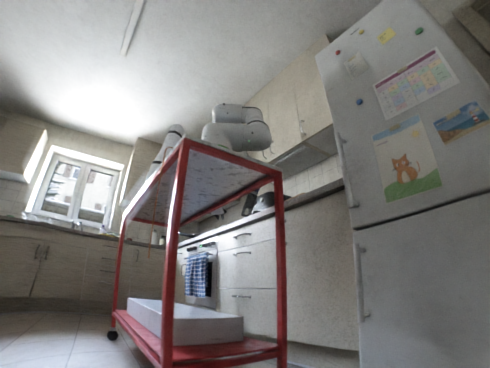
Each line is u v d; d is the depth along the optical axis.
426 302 0.563
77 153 2.984
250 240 1.512
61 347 1.011
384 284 0.692
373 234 0.783
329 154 1.889
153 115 2.870
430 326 0.534
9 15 1.572
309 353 0.977
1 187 2.258
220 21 1.742
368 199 0.837
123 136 3.254
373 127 0.885
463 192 0.561
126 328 0.896
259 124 1.112
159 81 2.355
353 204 0.834
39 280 1.818
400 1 0.862
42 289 1.807
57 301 1.885
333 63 1.157
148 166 3.211
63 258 2.015
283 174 2.225
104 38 1.787
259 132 1.060
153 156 3.317
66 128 2.949
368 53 0.968
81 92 2.373
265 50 2.034
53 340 1.103
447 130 0.631
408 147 0.742
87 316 1.892
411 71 0.770
